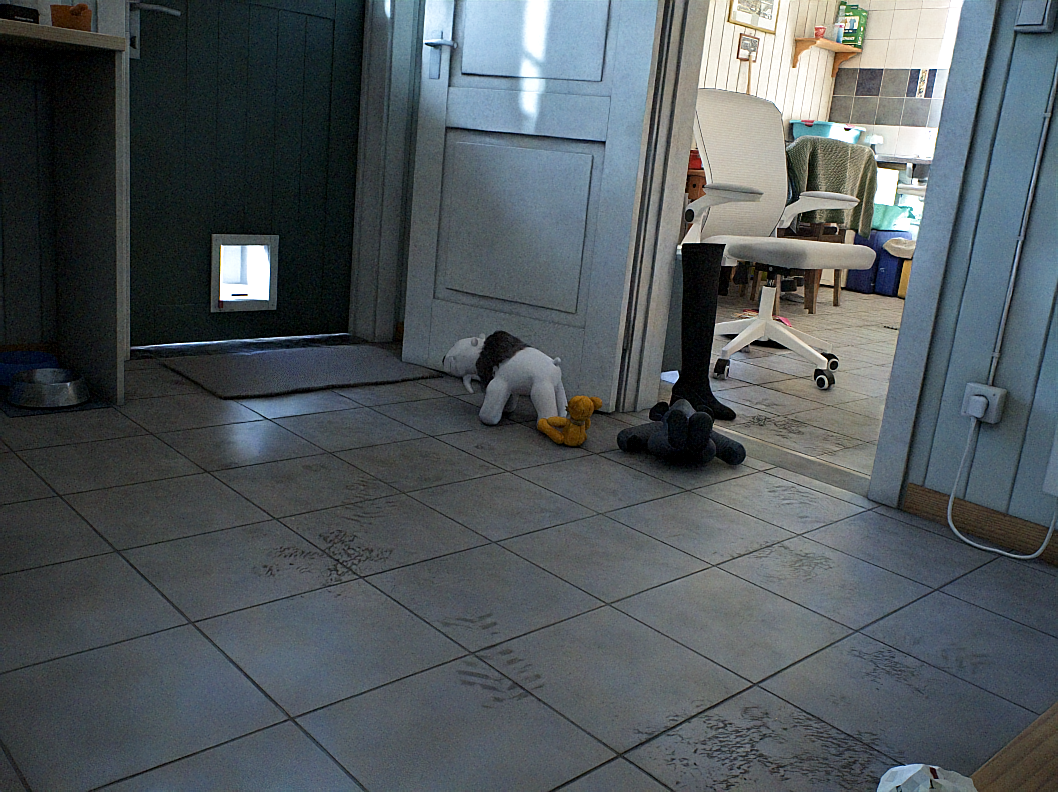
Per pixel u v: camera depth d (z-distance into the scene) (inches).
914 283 86.06
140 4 109.33
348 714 49.46
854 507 88.64
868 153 218.51
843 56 281.31
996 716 55.41
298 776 44.36
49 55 101.06
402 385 116.17
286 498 77.32
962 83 81.41
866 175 219.65
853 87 281.84
